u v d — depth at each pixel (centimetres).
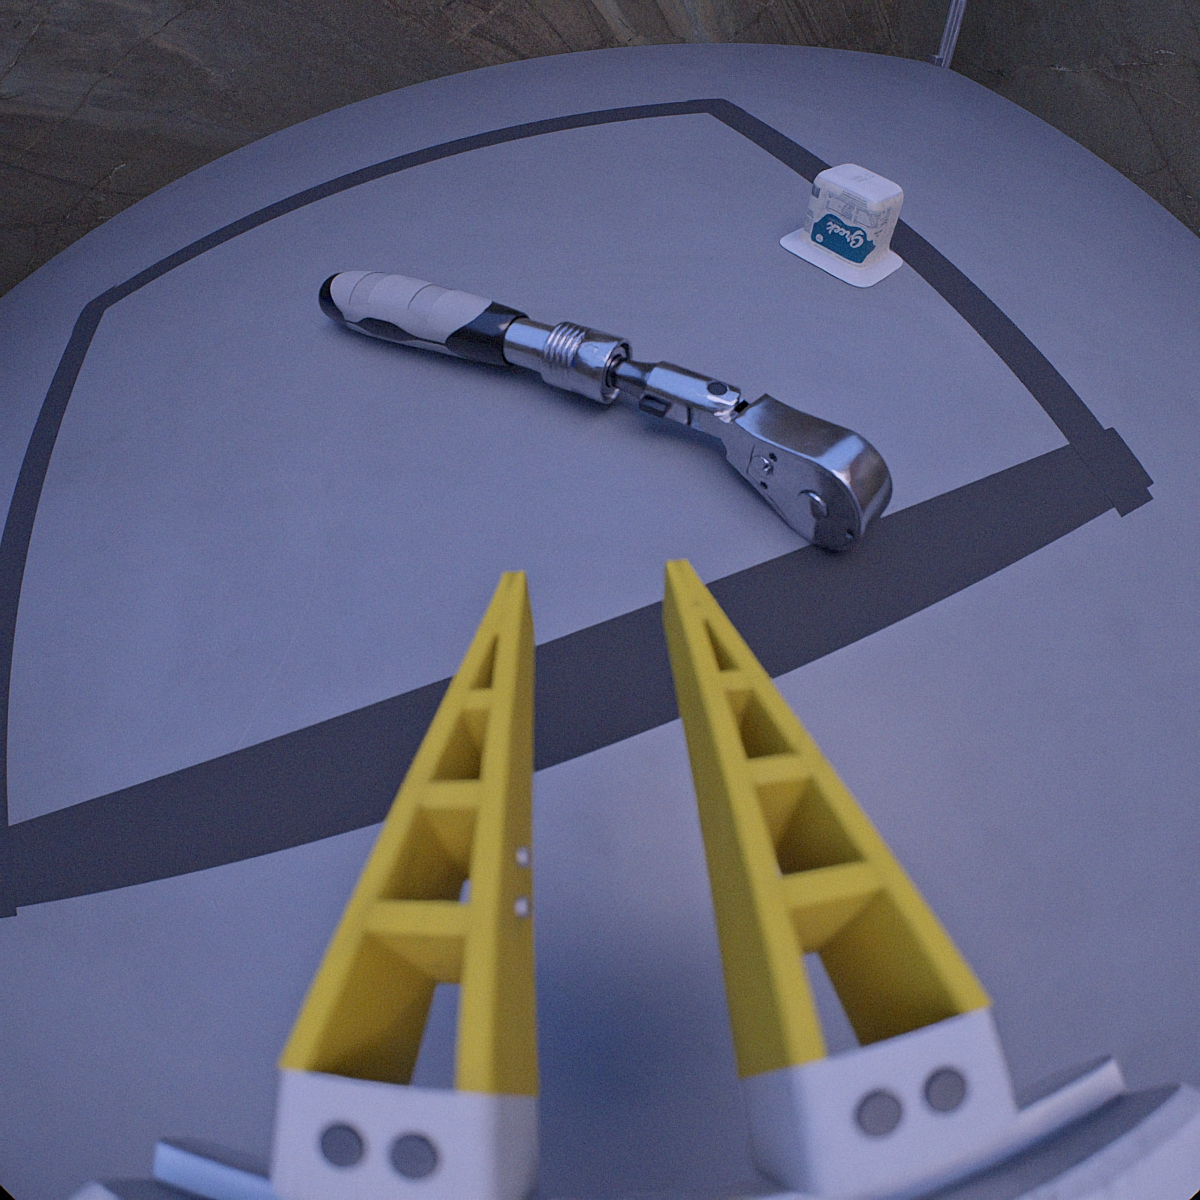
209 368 26.4
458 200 32.1
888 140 37.3
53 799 16.1
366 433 22.9
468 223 30.4
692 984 13.8
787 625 18.4
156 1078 11.6
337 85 45.9
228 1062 12.3
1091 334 25.4
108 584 20.5
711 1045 12.9
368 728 17.5
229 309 28.9
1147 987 11.3
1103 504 19.9
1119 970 11.9
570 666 18.1
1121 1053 10.3
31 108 26.8
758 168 32.9
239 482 22.3
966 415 22.2
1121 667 16.7
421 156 36.7
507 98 42.8
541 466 21.6
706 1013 13.4
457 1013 13.6
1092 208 35.0
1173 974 11.2
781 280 26.4
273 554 20.6
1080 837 14.3
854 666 17.6
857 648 17.9
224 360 26.5
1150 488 20.3
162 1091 11.4
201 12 30.0
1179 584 18.0
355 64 44.4
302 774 16.8
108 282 35.1
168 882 15.0
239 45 35.8
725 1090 12.2
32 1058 10.8
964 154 37.4
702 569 19.4
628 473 21.2
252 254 32.1
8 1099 9.3
